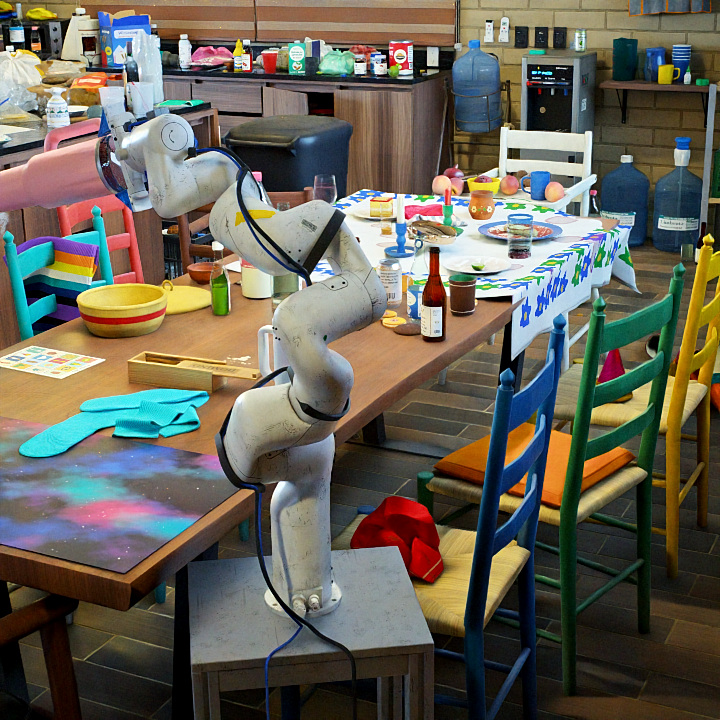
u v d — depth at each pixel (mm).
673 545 3482
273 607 2050
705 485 3776
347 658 1948
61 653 2144
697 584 3483
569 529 2864
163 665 3137
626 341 2773
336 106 7312
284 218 1784
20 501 2238
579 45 7007
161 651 3198
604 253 4123
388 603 2077
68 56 8330
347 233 1807
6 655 2797
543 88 7091
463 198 4605
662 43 7022
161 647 3217
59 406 2692
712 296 6188
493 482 2308
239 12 8053
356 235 4161
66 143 5270
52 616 2103
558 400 3578
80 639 3259
